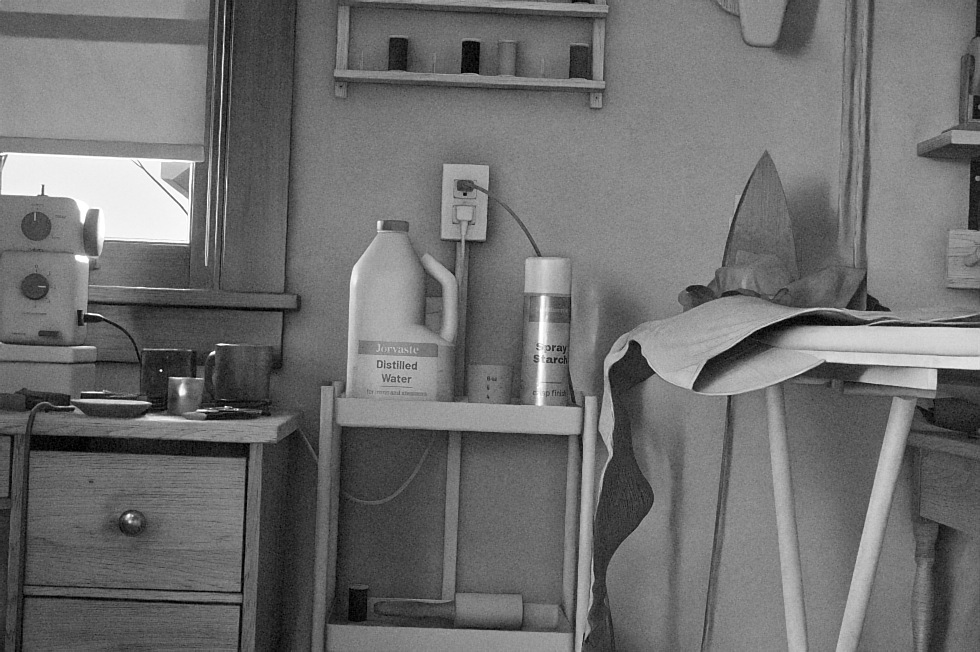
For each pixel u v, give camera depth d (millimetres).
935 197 3036
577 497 2969
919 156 3035
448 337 2755
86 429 2446
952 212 3036
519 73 3017
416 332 2700
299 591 3002
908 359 1660
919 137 3035
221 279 3001
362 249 3008
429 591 3008
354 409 2675
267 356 2784
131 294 2934
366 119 3009
